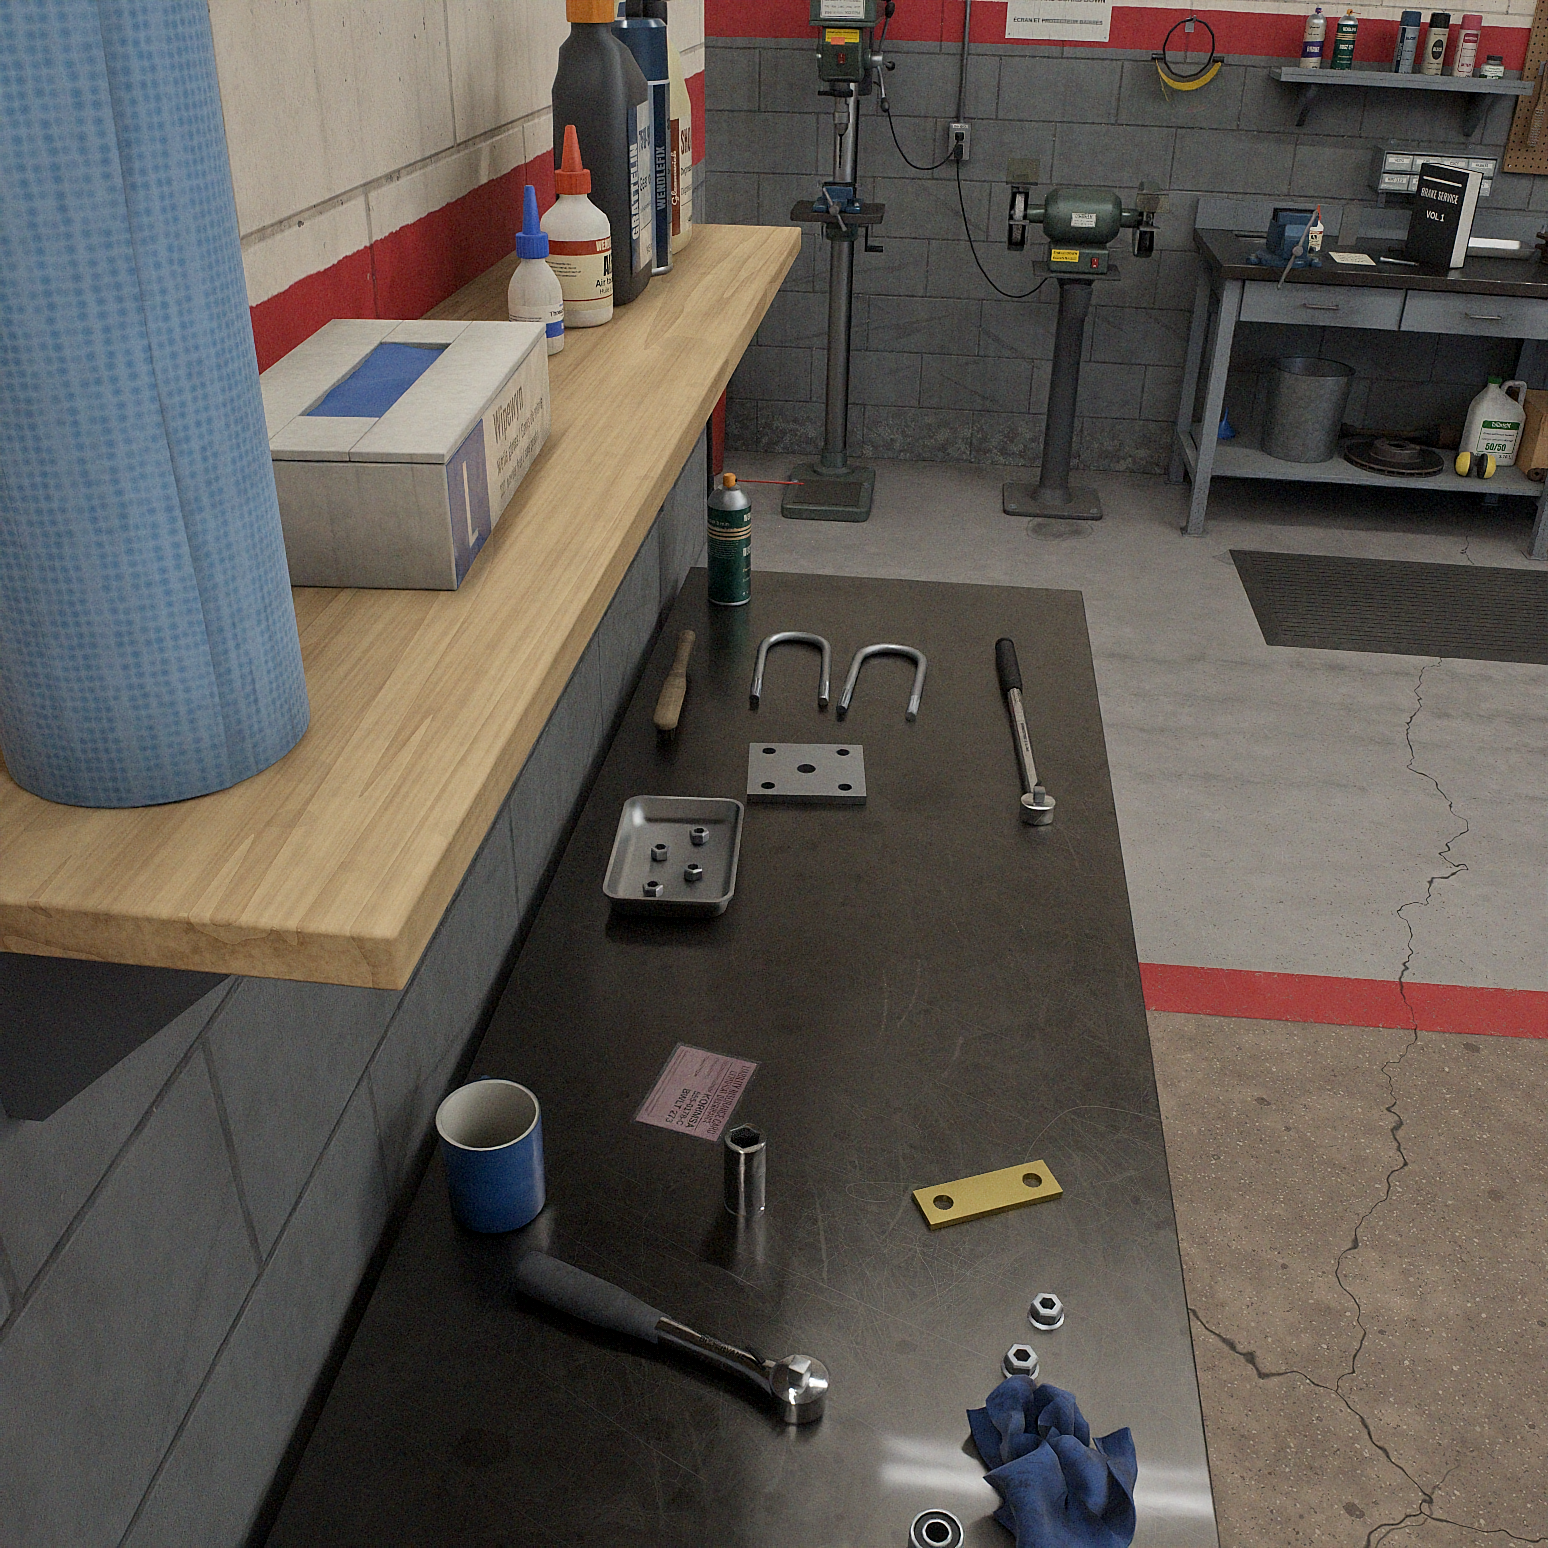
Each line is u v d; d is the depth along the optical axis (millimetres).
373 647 618
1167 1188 1225
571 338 1071
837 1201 1209
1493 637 4289
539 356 828
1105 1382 1059
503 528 738
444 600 661
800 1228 1183
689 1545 946
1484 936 3025
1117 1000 1439
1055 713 1956
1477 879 3208
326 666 602
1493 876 3219
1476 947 2992
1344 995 2852
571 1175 1230
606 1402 1039
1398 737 3768
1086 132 4968
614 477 807
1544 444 4866
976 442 5557
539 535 731
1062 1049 1376
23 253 411
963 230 5179
